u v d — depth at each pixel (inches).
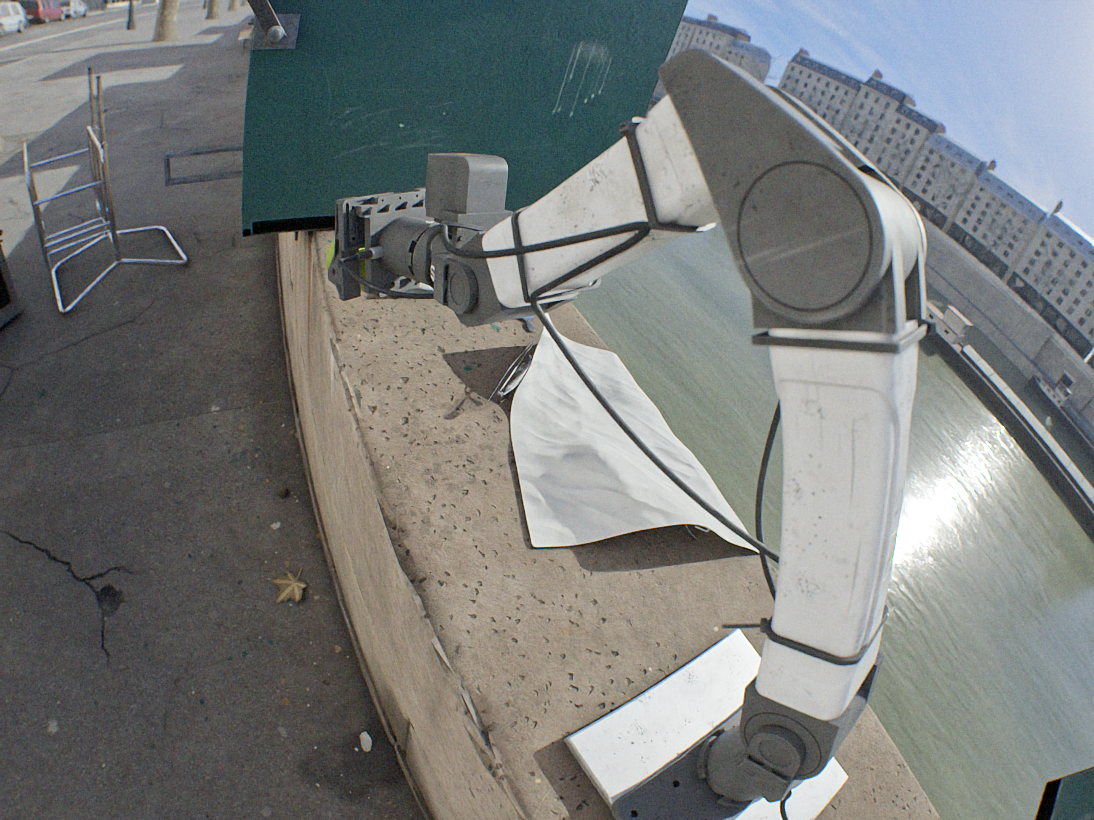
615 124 32.06
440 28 22.17
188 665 35.45
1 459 38.47
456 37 22.99
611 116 31.43
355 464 19.89
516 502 18.50
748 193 6.66
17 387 45.75
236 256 81.67
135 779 25.74
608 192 9.79
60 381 49.77
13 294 50.81
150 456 48.93
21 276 59.56
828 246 5.97
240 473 52.45
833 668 8.02
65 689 27.64
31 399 45.77
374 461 17.95
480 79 25.70
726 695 14.31
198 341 64.29
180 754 29.31
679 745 12.75
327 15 18.75
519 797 11.12
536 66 26.45
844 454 7.34
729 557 19.33
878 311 6.06
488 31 23.46
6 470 38.03
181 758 29.10
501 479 19.06
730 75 6.15
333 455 27.21
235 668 37.36
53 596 32.66
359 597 29.55
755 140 6.27
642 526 17.77
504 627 14.87
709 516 19.94
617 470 18.98
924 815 11.83
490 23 23.10
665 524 17.74
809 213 6.04
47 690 26.60
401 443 18.87
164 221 84.21
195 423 54.68
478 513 17.68
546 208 11.32
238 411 58.39
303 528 50.71
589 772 11.71
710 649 15.50
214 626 39.31
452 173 14.27
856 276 5.78
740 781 10.40
